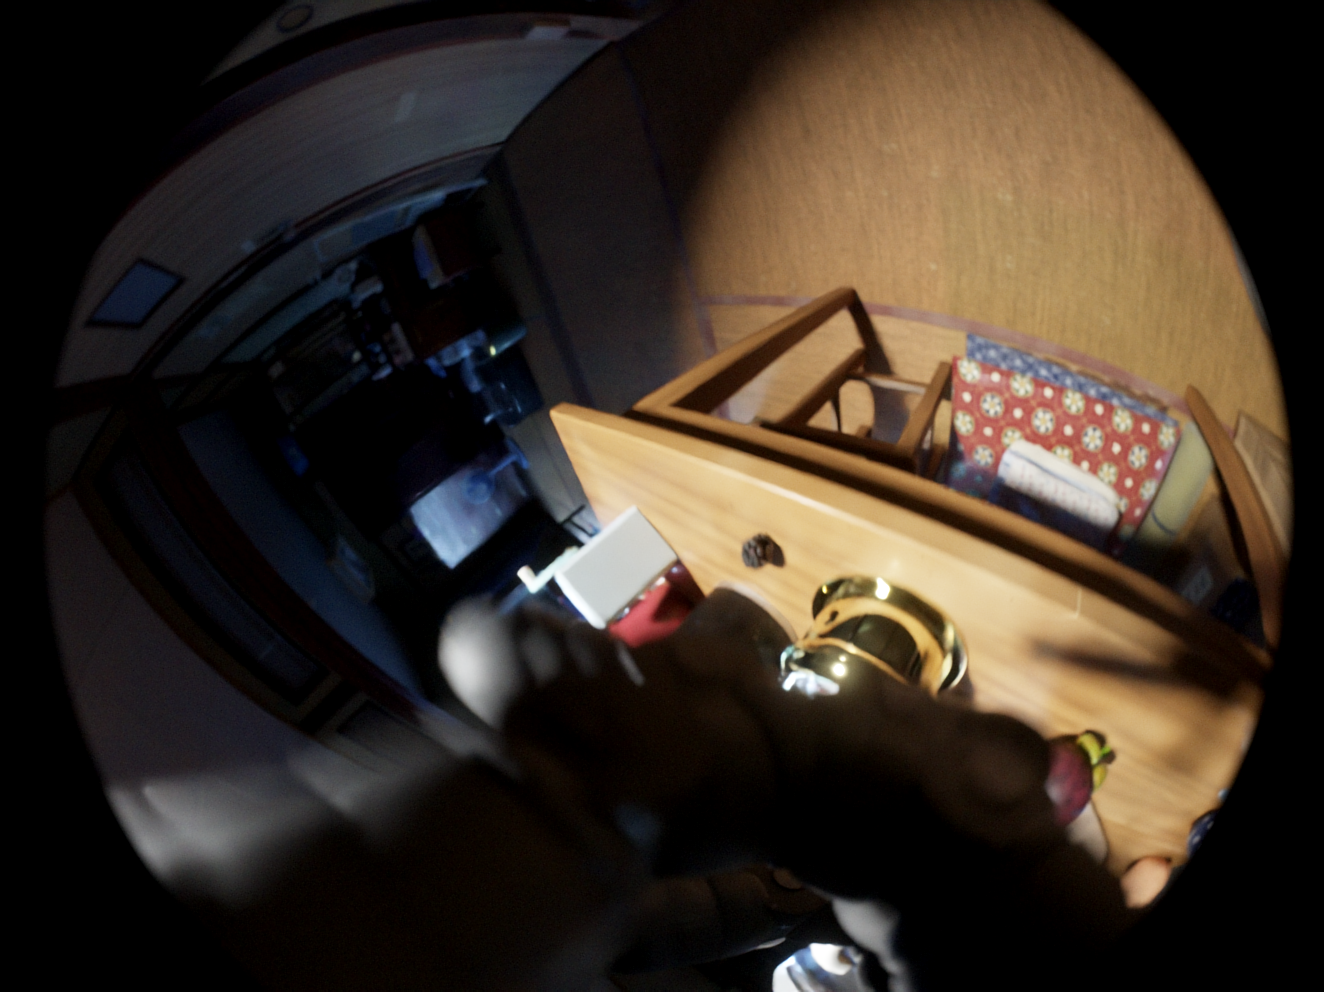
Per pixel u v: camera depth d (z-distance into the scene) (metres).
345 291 2.072
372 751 1.490
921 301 0.580
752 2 0.272
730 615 0.300
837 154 0.482
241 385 1.842
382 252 1.332
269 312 1.103
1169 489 0.250
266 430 2.272
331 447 2.497
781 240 0.715
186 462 0.615
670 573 0.428
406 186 0.926
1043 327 0.403
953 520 0.199
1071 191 0.203
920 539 0.160
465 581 4.359
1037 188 0.253
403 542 3.746
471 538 3.991
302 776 0.920
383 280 1.399
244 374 1.667
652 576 0.364
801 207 0.623
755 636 0.288
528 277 1.559
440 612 4.185
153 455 0.453
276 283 0.889
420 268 1.461
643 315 1.219
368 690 1.417
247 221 0.377
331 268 1.275
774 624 0.295
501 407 2.174
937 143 0.334
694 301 1.026
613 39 0.464
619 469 0.356
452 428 3.324
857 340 0.753
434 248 1.314
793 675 0.201
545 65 0.528
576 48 0.482
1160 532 0.280
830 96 0.389
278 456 2.445
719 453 0.256
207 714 0.568
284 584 1.089
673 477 0.293
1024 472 0.408
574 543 2.677
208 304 0.502
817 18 0.250
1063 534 0.381
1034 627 0.119
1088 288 0.284
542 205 1.150
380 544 3.552
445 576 4.295
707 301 0.993
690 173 0.725
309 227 0.693
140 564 0.436
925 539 0.159
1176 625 0.069
